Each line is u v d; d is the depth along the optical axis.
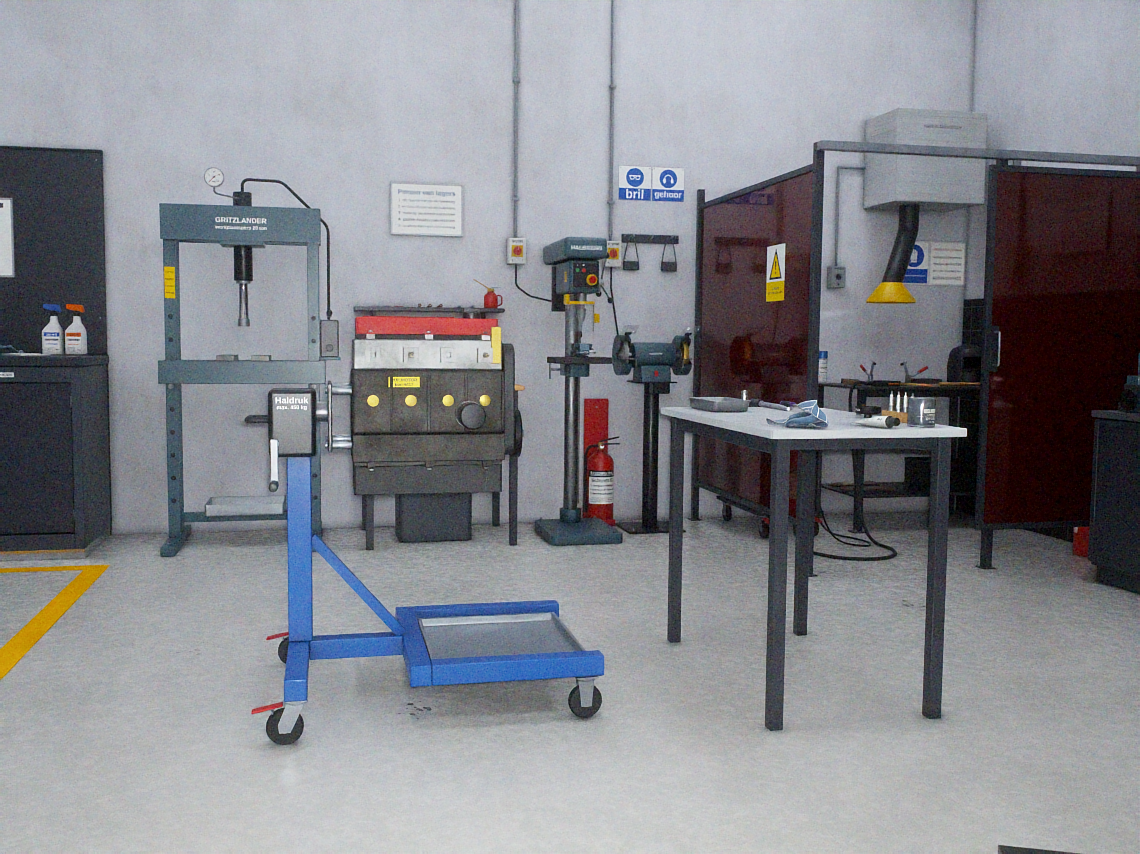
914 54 6.741
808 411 2.999
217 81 5.872
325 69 5.988
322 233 6.054
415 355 3.122
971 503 6.882
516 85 6.199
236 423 6.035
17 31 5.641
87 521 5.333
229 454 6.040
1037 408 5.201
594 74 6.315
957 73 6.814
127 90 5.778
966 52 6.816
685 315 6.552
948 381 6.589
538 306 6.352
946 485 3.081
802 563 3.987
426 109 6.124
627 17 6.331
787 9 6.539
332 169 6.038
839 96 6.655
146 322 5.890
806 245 5.034
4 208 5.660
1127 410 4.732
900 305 6.856
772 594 2.998
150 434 5.941
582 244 5.731
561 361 5.787
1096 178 5.171
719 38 6.461
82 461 5.239
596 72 6.317
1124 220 5.223
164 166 5.847
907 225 6.531
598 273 5.796
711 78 6.470
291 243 5.742
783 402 4.003
